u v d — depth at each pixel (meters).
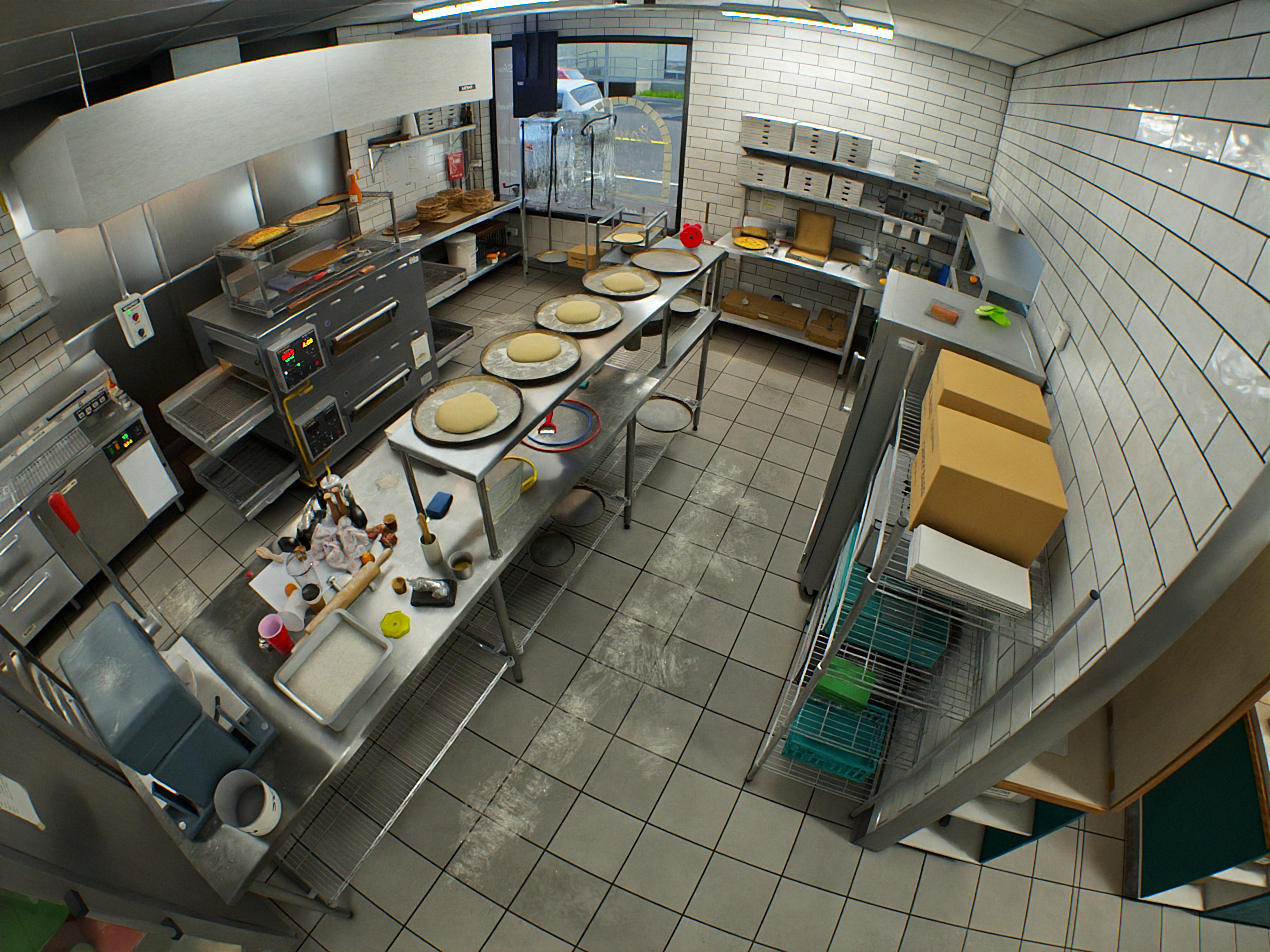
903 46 3.113
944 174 3.625
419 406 1.812
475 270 5.176
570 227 5.538
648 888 1.799
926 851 1.840
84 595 2.494
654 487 3.463
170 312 3.107
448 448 1.660
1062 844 1.739
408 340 3.582
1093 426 1.207
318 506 1.999
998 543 1.192
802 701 1.585
